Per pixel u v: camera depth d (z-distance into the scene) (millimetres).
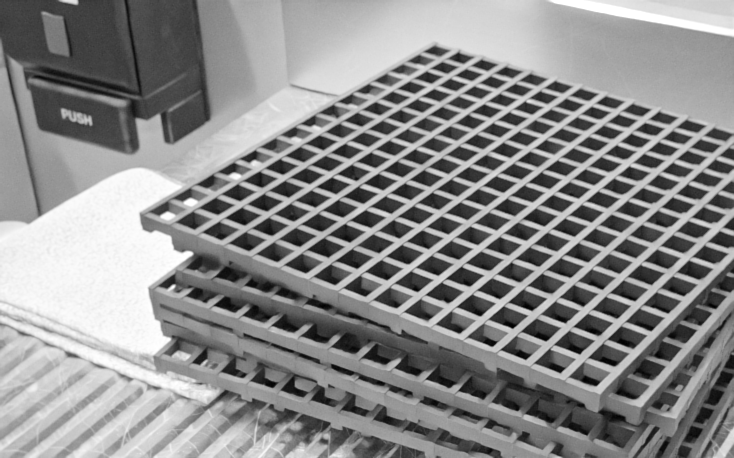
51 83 1233
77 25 1167
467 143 876
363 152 857
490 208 808
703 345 762
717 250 781
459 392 731
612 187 845
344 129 889
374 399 755
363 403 788
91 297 893
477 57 971
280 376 804
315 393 786
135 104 1210
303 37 1154
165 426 813
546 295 740
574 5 1019
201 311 789
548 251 775
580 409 723
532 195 833
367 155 857
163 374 847
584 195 823
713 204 832
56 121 1252
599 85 1046
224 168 839
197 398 832
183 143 1333
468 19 1068
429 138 874
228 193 819
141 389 843
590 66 1040
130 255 944
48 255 942
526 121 896
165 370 814
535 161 868
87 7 1150
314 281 744
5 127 1409
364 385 754
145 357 847
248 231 782
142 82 1193
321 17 1133
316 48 1153
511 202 819
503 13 1051
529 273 762
